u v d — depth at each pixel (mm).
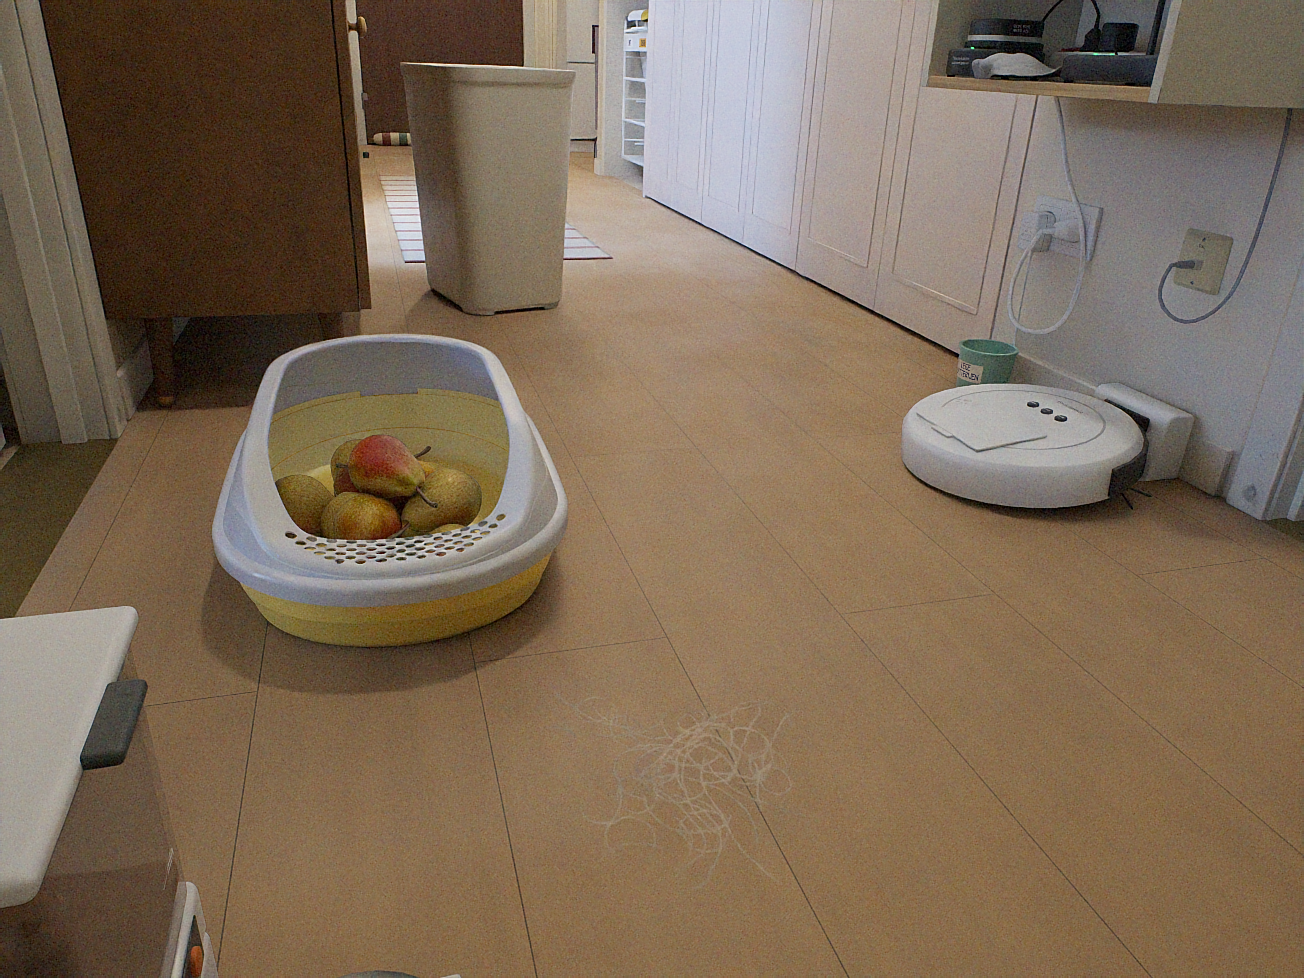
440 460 1314
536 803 726
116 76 1253
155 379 1462
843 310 2231
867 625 975
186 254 1365
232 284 1399
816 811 729
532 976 590
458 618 900
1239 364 1268
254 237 1381
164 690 834
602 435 1436
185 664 870
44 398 1297
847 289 2300
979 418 1328
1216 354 1302
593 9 5305
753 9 2694
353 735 789
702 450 1396
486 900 641
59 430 1309
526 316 2067
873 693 870
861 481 1314
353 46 5298
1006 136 1683
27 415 1300
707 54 3075
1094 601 1038
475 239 1976
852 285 2274
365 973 545
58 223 1216
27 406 1295
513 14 5470
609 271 2534
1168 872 687
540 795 734
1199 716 857
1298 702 882
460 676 869
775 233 2679
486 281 2021
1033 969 608
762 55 2663
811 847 696
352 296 1454
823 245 2396
